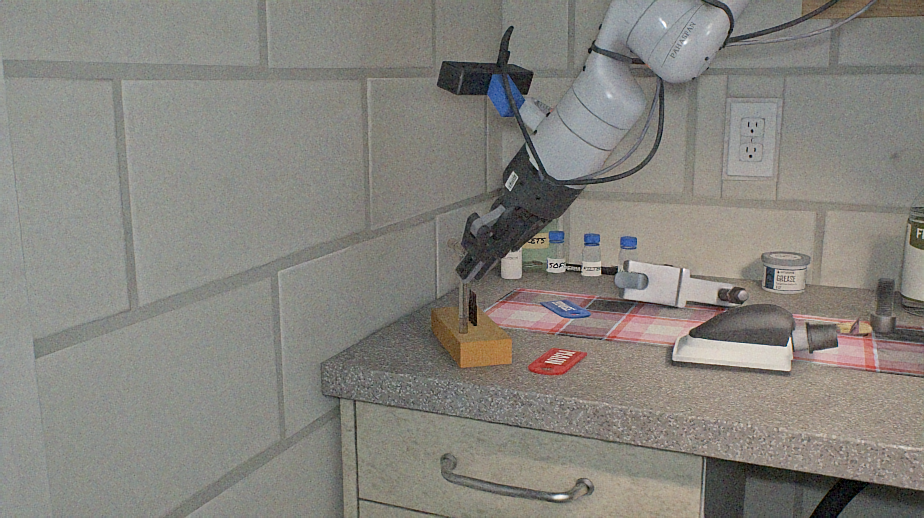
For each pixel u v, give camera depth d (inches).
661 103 31.77
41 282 25.79
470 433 38.61
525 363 38.91
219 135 32.75
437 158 50.72
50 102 25.60
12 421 24.65
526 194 33.63
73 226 26.72
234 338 34.56
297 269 38.22
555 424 35.14
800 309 47.63
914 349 40.51
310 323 39.49
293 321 38.22
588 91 31.40
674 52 29.33
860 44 50.38
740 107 53.54
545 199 33.54
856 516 55.50
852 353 39.97
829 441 31.00
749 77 53.09
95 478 28.41
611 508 36.58
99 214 27.64
